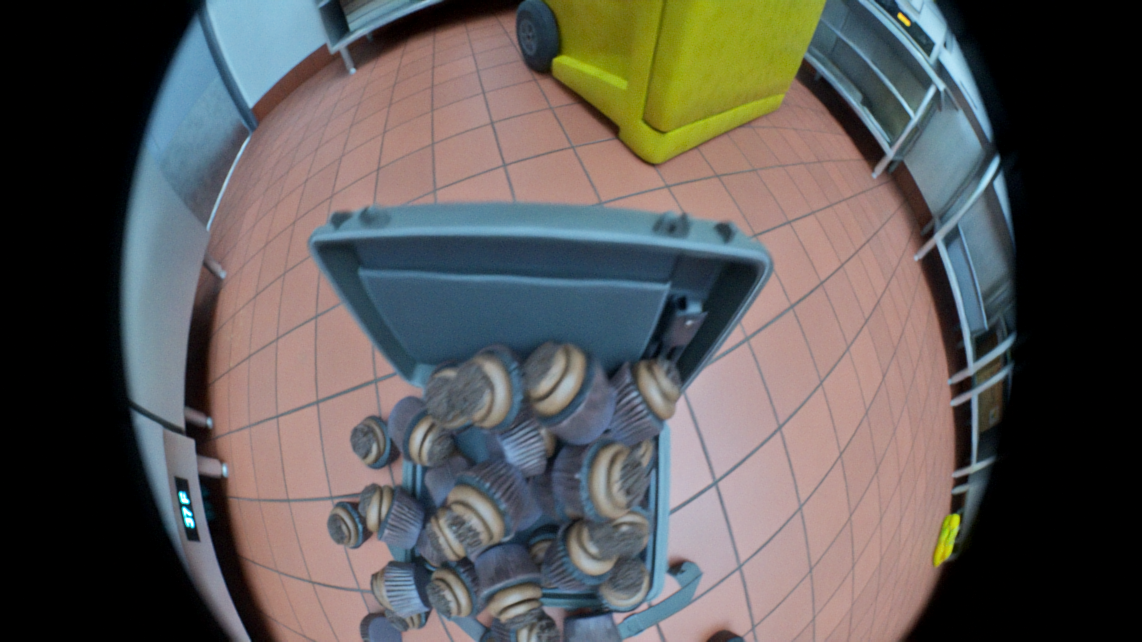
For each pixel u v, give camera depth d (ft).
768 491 1.012
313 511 0.851
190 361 0.906
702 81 1.246
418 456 0.775
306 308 1.288
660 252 0.595
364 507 0.642
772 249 1.547
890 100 1.980
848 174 2.131
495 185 1.630
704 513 0.999
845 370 1.237
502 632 0.585
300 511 0.827
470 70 2.255
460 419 0.789
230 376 1.016
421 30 3.035
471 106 1.978
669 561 0.919
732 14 0.890
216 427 0.809
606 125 1.890
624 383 0.742
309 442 0.999
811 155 2.099
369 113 2.059
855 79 2.684
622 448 0.675
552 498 0.784
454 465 0.881
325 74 2.891
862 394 1.166
